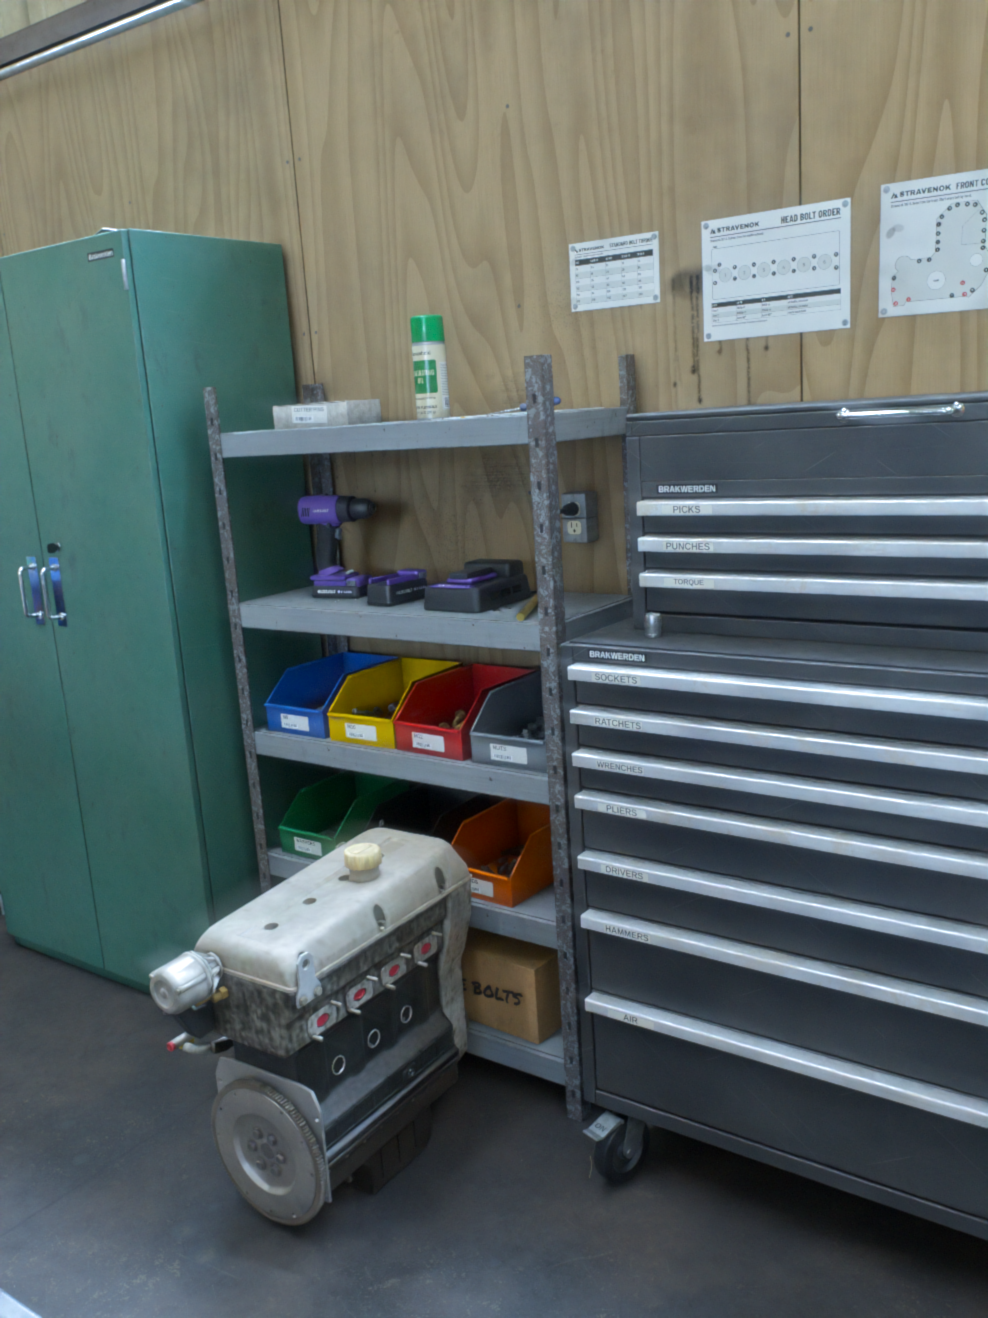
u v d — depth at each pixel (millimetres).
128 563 2569
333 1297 1877
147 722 2654
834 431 1703
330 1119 1984
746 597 1843
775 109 2001
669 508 1855
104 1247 2028
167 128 2875
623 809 1877
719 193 2091
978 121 1822
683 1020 1922
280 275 2713
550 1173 2143
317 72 2565
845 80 1925
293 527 2807
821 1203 2017
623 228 2215
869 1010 1728
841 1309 1782
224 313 2584
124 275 2364
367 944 2002
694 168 2108
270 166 2704
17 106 3198
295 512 2809
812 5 1930
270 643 2772
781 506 1745
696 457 1841
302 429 2338
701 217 2120
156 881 2769
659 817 1839
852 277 1986
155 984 1875
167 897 2756
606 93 2177
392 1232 2017
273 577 2765
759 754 1745
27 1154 2307
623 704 1869
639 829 1903
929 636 1685
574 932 2208
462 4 2316
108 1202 2146
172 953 2794
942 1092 1681
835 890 1719
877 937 1696
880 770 1639
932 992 1653
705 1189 2072
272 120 2671
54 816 2976
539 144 2282
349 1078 2057
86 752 2827
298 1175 1958
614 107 2174
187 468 2530
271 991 1880
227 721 2679
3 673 2974
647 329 2231
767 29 1981
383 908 2050
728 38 2023
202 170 2836
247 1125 2023
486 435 2074
